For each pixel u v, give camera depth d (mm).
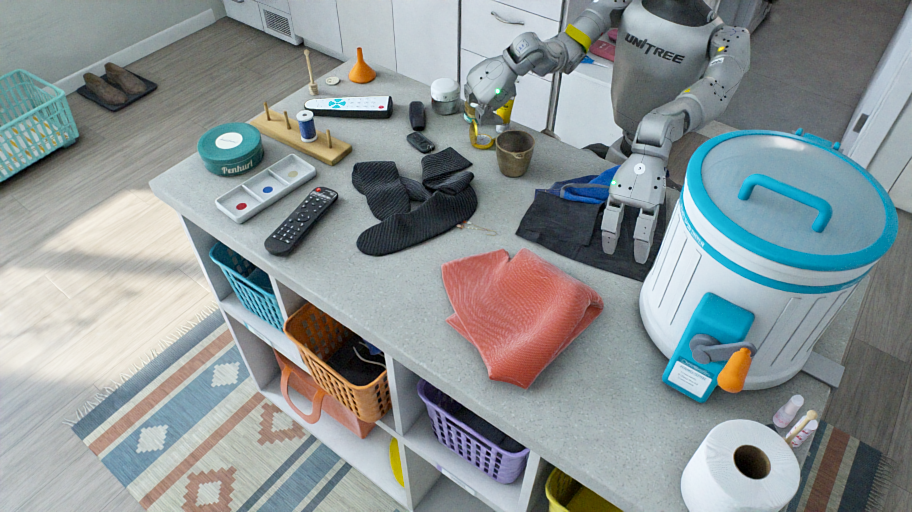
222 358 1982
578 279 1024
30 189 2556
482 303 968
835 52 3376
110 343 2023
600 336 946
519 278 986
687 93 1036
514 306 962
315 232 1097
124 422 1823
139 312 2113
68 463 1735
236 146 1197
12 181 2592
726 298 773
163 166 2656
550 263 997
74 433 1800
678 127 987
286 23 3271
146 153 2719
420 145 1257
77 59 3026
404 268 1040
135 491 1680
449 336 946
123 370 1952
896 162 2371
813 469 1727
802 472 1721
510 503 1142
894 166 2385
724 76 1095
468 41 2550
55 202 2499
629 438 831
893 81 2217
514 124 1321
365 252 1059
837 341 939
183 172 1211
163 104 2984
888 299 2161
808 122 2904
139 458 1746
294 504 1663
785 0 3821
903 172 2376
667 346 901
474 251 1067
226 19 3592
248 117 2905
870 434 1804
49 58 2911
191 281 2210
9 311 2111
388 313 975
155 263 2269
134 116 2916
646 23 1236
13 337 2035
